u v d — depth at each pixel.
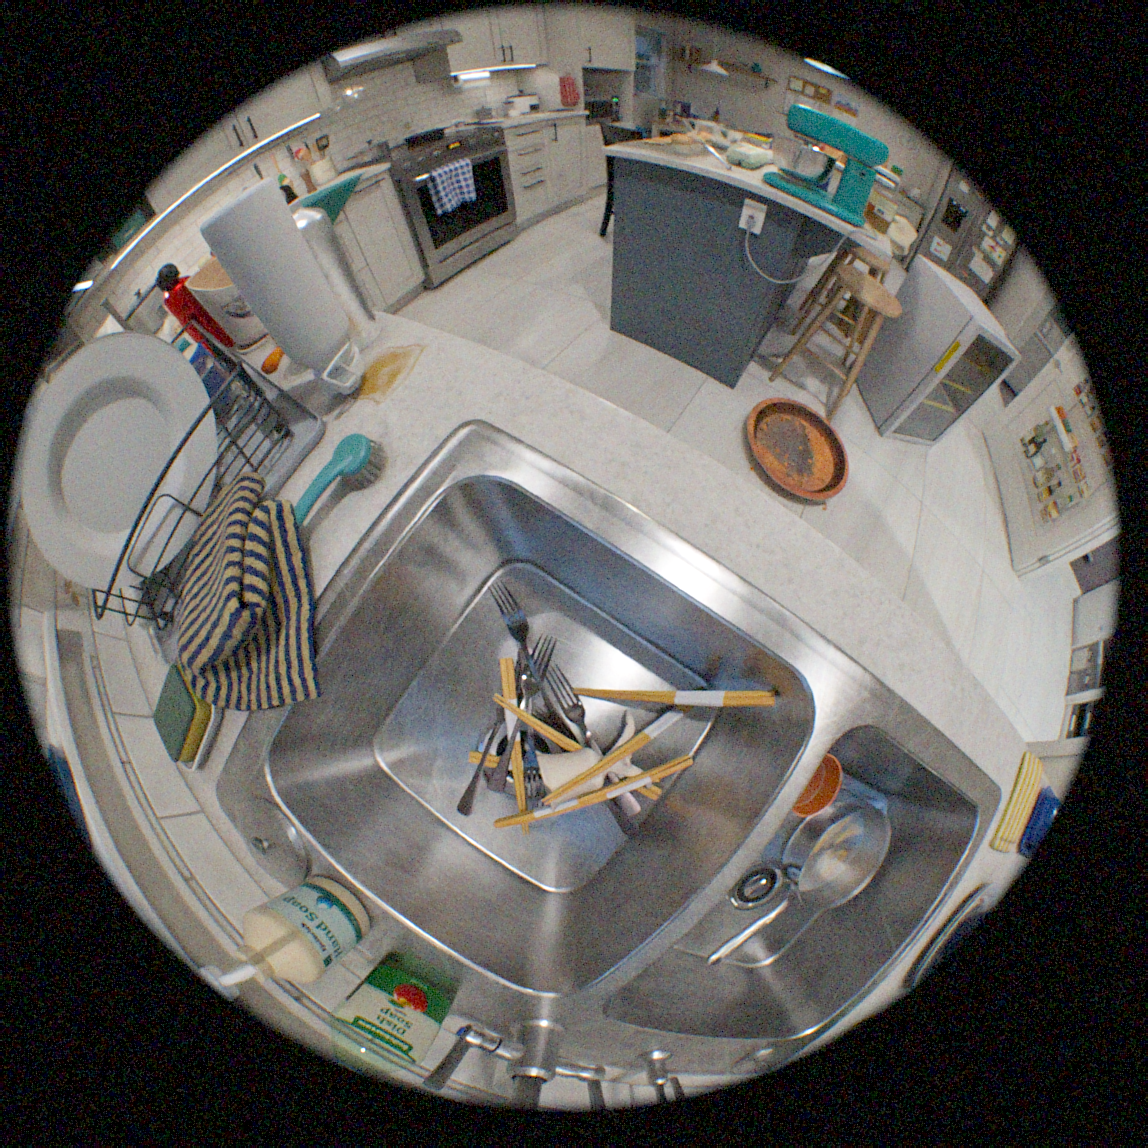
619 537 0.292
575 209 2.123
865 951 0.159
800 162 0.470
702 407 1.418
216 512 0.271
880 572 1.164
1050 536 0.751
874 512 1.241
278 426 0.332
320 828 0.242
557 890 0.355
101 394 0.125
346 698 0.337
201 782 0.232
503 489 0.329
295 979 0.085
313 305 0.234
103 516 0.175
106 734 0.148
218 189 0.565
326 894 0.180
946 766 0.199
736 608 0.269
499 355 0.364
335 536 0.310
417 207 1.237
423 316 1.719
